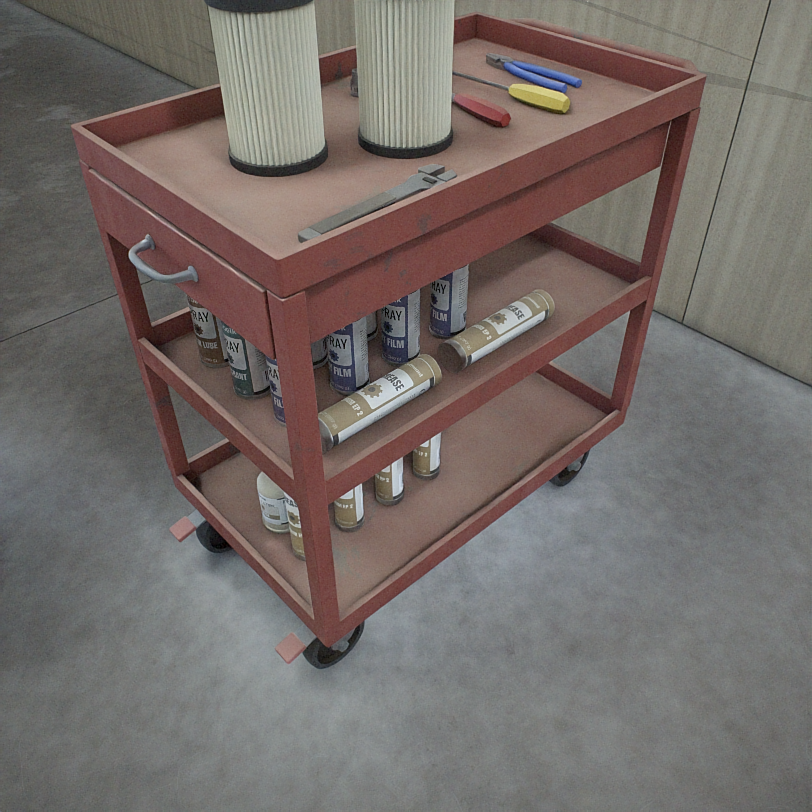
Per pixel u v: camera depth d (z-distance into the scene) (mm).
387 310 1258
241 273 898
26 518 1740
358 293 971
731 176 1951
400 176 1064
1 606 1567
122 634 1516
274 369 1141
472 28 1506
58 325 2299
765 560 1633
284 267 828
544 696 1411
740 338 2141
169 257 1029
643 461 1854
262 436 1198
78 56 4163
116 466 1860
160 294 2418
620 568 1622
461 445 1654
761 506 1745
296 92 1013
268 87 994
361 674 1447
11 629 1527
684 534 1688
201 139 1166
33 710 1401
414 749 1341
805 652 1472
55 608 1562
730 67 1832
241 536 1418
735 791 1283
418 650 1484
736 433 1924
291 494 1099
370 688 1426
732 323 2139
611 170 1228
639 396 2032
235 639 1505
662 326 2265
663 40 1923
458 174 1067
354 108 1253
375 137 1106
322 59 1312
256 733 1365
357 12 1025
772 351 2086
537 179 1056
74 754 1340
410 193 1003
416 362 1243
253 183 1053
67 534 1705
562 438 1667
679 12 1863
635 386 2063
